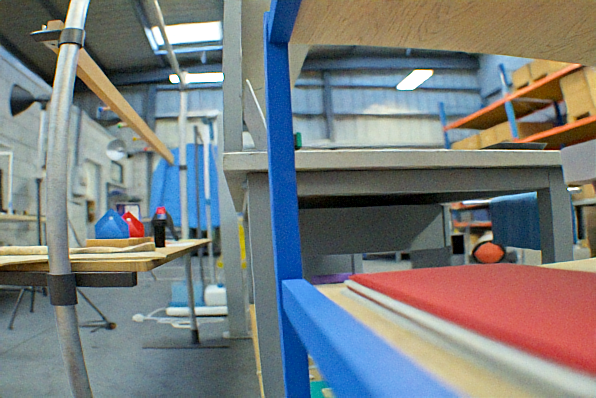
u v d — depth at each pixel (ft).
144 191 31.047
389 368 0.491
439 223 3.787
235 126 2.028
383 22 1.493
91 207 30.357
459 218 33.626
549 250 2.251
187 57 31.779
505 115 29.096
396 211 3.753
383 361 0.523
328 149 33.004
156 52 28.605
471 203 3.562
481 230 33.727
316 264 7.209
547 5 1.278
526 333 0.500
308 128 33.740
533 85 21.885
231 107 2.036
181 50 28.829
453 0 1.300
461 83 35.835
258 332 1.978
